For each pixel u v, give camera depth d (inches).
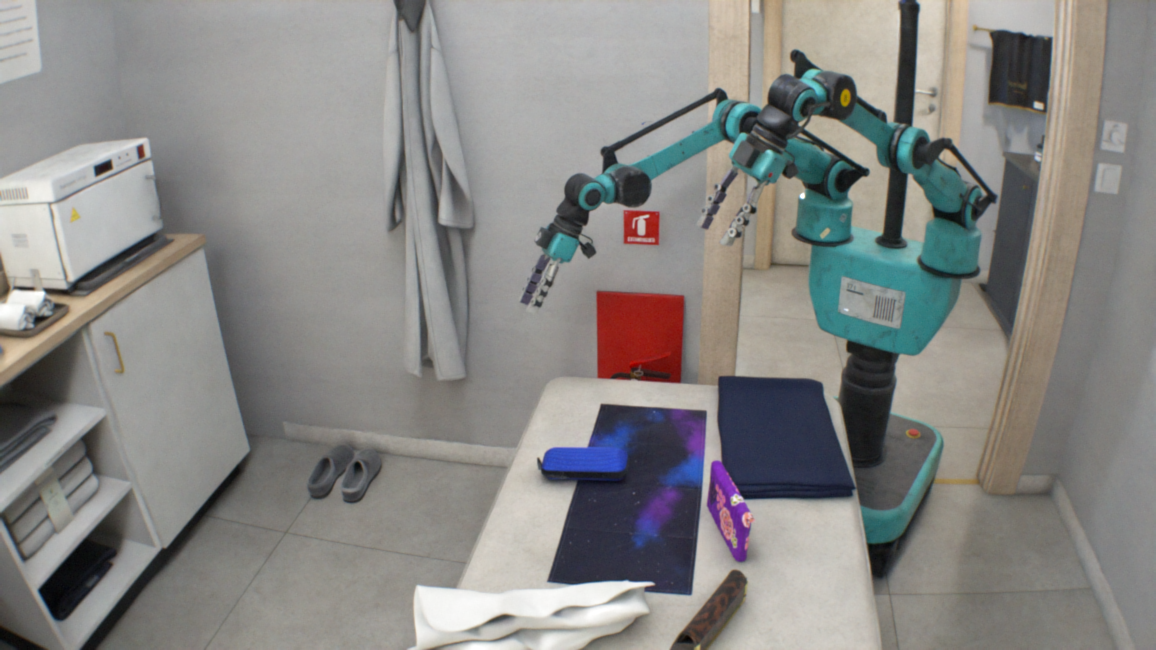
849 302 76.84
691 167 81.51
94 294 69.74
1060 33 69.08
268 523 90.72
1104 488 74.06
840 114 49.77
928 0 135.72
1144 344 67.80
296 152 88.75
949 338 132.05
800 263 164.63
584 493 57.35
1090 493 77.57
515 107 82.09
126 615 73.70
